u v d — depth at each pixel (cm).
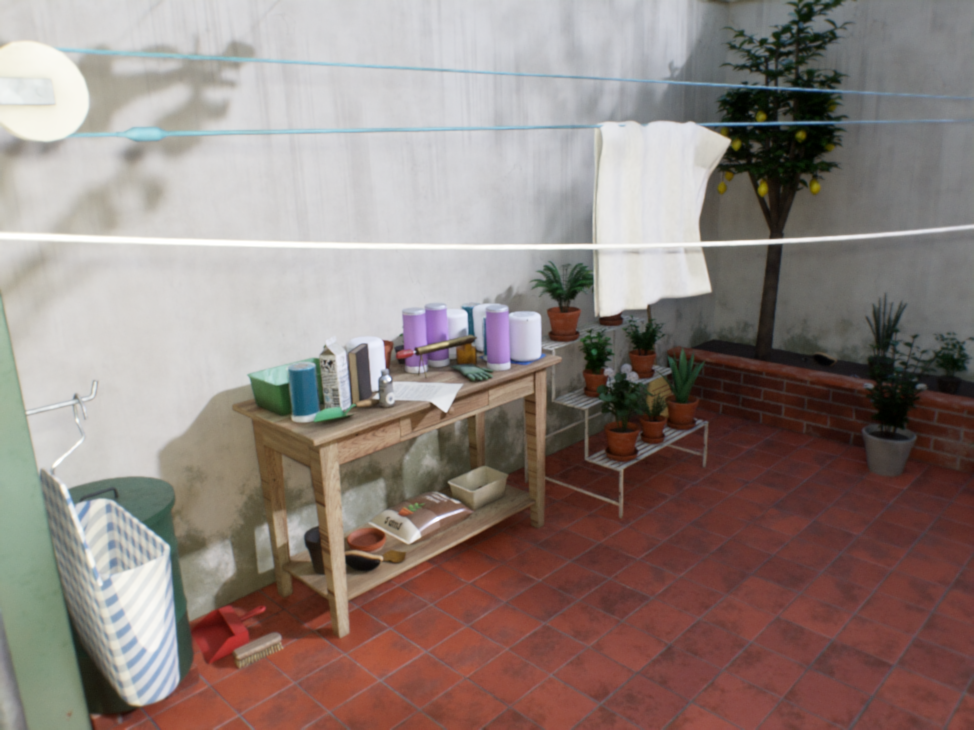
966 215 417.7
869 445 389.7
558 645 267.5
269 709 241.7
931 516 347.2
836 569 307.8
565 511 363.8
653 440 374.1
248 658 262.8
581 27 389.3
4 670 69.2
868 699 237.1
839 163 435.7
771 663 254.6
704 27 469.2
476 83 345.4
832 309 479.7
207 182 265.4
